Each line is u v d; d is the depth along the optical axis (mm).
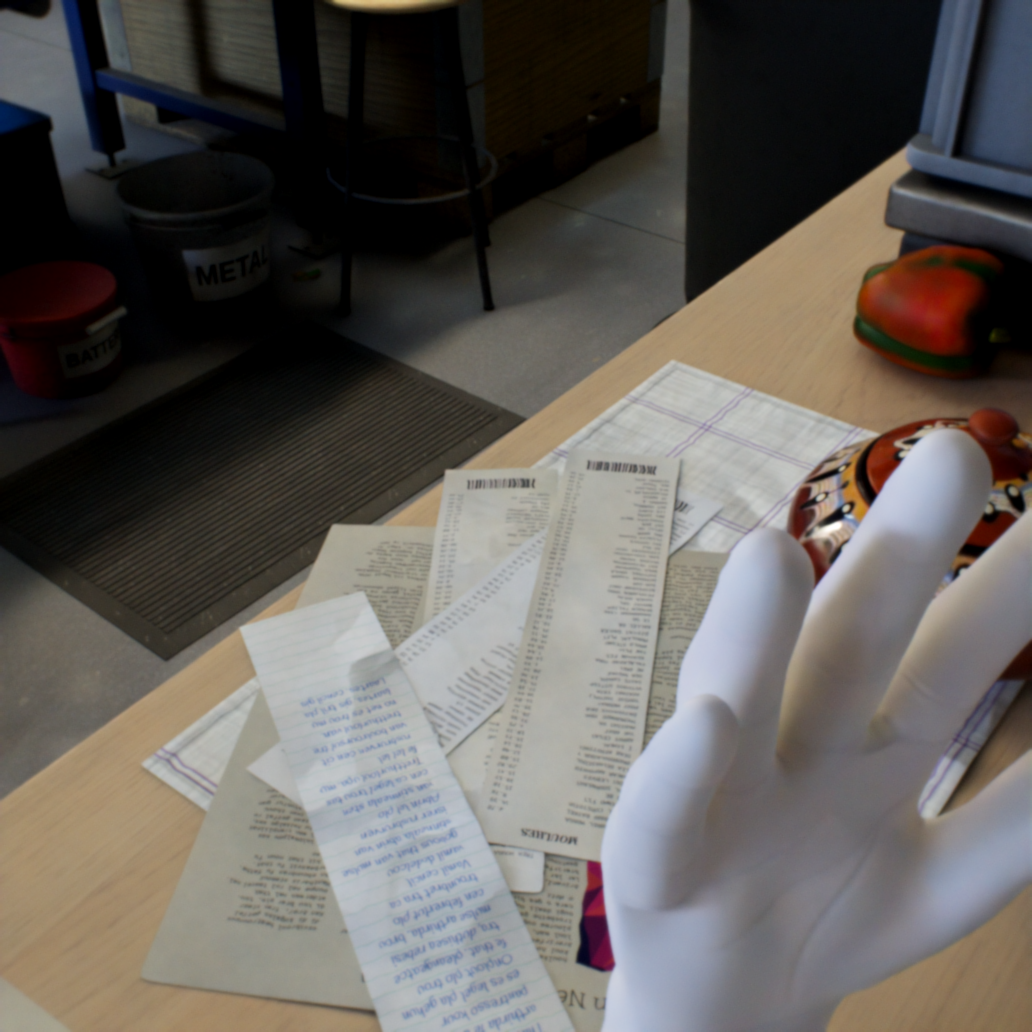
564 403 801
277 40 2707
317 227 2924
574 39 3066
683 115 3599
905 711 286
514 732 581
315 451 2333
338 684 608
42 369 2444
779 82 1867
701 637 244
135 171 2683
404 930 501
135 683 1891
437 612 647
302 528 2159
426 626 639
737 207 2015
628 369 831
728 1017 313
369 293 2811
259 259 2668
